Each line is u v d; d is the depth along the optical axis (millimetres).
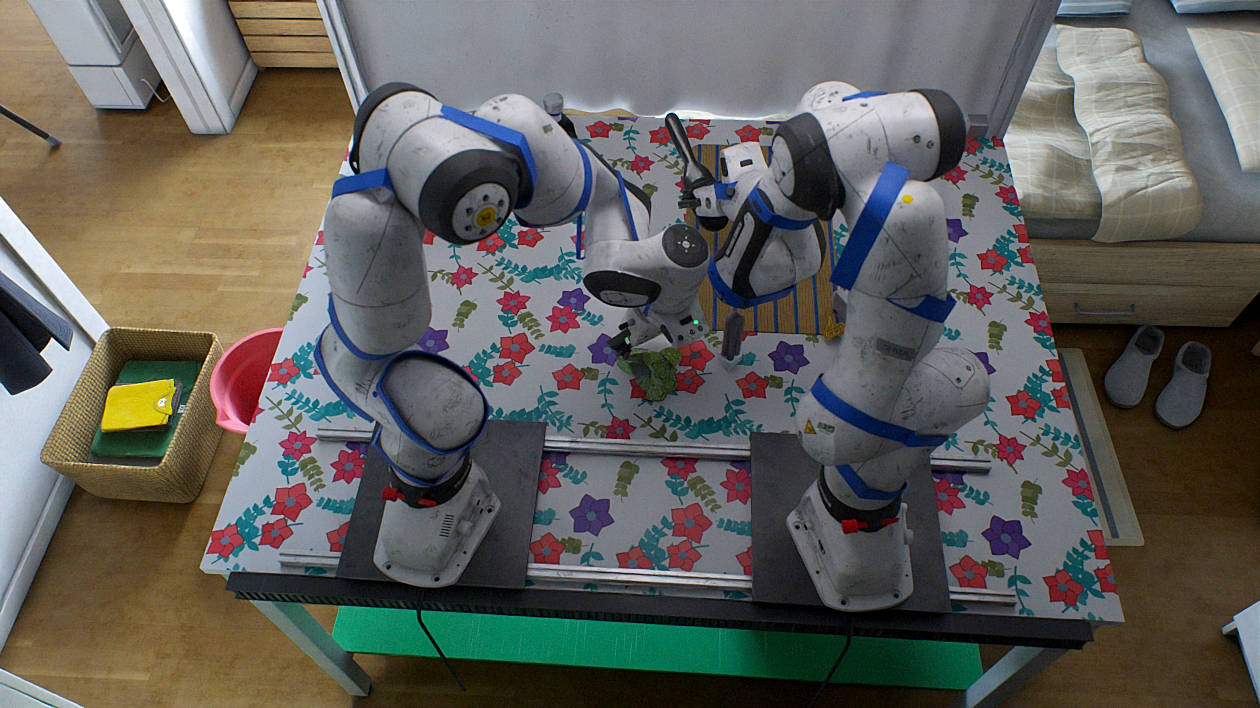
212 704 2102
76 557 2320
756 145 1429
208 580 2276
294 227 2970
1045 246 2366
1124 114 2340
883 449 1088
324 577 1397
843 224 1792
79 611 2237
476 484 1361
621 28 1833
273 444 1532
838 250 1753
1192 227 2227
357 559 1382
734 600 1364
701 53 1868
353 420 1556
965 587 1362
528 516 1416
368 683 2086
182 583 2273
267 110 3311
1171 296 2513
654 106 1966
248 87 3368
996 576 1371
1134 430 2463
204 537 2344
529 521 1411
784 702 2075
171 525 2365
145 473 2227
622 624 1953
